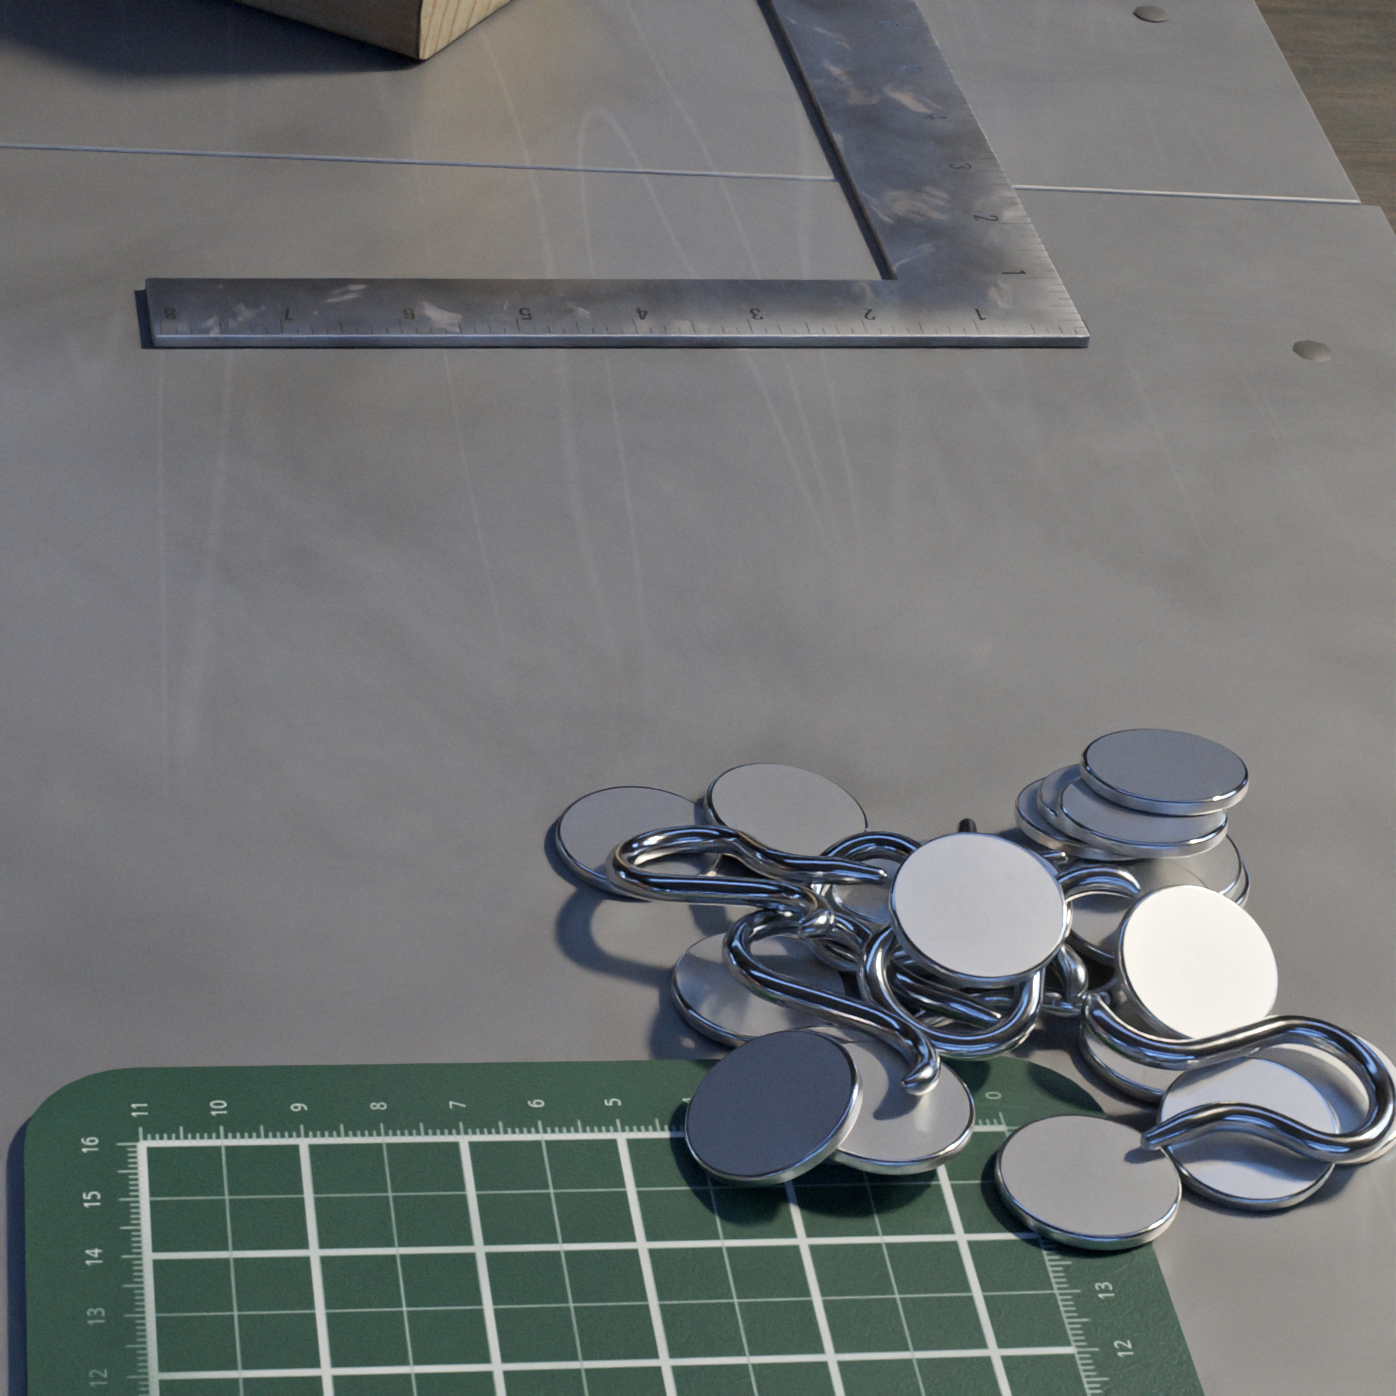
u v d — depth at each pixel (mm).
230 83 918
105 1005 639
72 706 706
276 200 872
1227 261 895
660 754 713
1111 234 900
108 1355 569
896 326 848
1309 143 952
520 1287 590
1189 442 826
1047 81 965
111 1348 570
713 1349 583
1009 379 840
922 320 851
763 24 975
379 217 870
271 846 678
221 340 815
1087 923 666
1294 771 729
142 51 927
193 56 927
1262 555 791
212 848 676
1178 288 882
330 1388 568
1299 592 781
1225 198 924
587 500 782
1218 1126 627
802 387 828
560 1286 591
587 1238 600
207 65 924
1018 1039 636
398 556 758
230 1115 615
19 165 873
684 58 954
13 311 820
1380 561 794
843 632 752
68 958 648
